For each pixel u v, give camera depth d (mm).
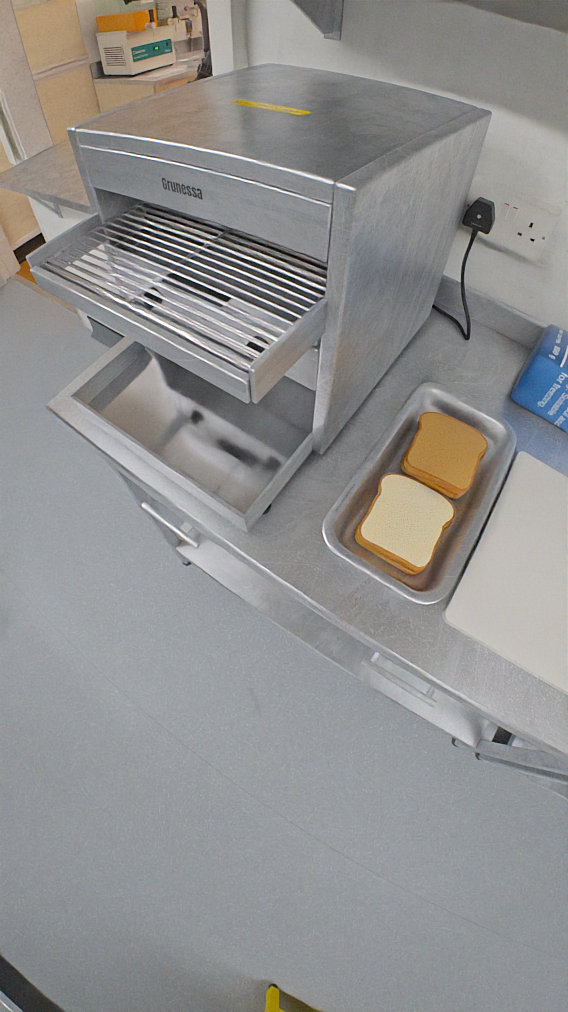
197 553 1241
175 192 357
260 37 551
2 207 2031
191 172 328
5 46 854
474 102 484
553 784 918
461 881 933
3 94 959
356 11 453
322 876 952
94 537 1456
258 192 310
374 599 504
